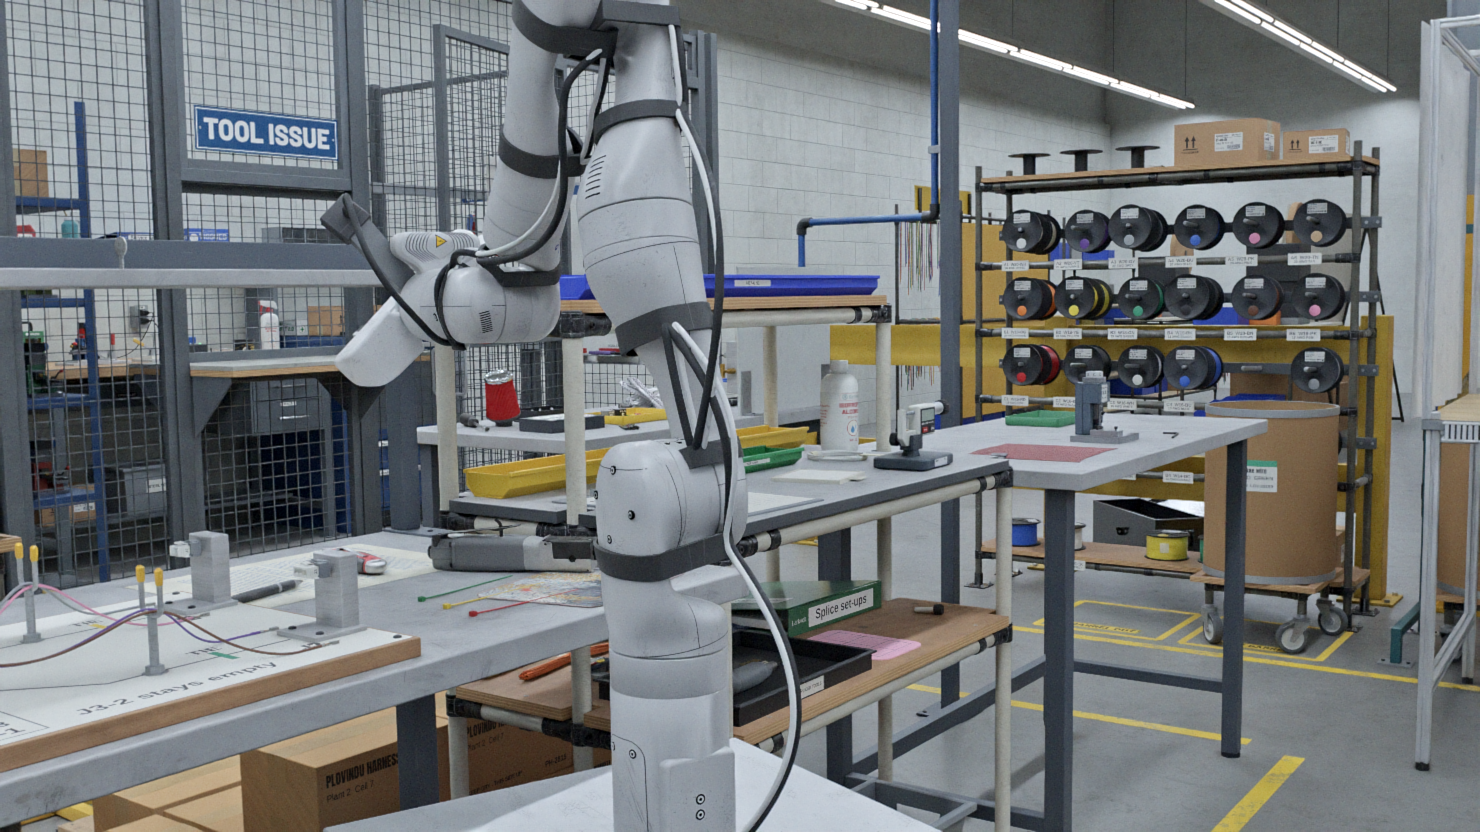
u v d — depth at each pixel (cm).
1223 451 458.4
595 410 404.4
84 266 159.5
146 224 691.7
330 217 138.5
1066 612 256.7
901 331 630.5
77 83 659.5
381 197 800.5
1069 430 326.8
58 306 447.5
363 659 122.7
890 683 217.1
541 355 577.5
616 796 107.9
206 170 446.2
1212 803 320.8
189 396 444.2
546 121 116.1
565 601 149.7
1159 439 304.3
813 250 1186.4
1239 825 307.1
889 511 214.1
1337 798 322.2
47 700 108.4
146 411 696.0
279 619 135.4
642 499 102.5
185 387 442.9
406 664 125.3
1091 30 1680.9
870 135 1254.9
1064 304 537.7
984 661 448.5
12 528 399.5
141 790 256.5
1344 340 522.3
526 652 136.4
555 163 118.5
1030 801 324.3
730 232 1089.2
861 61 1252.7
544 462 224.2
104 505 424.5
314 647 123.5
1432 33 323.6
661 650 104.3
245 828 232.1
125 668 117.7
